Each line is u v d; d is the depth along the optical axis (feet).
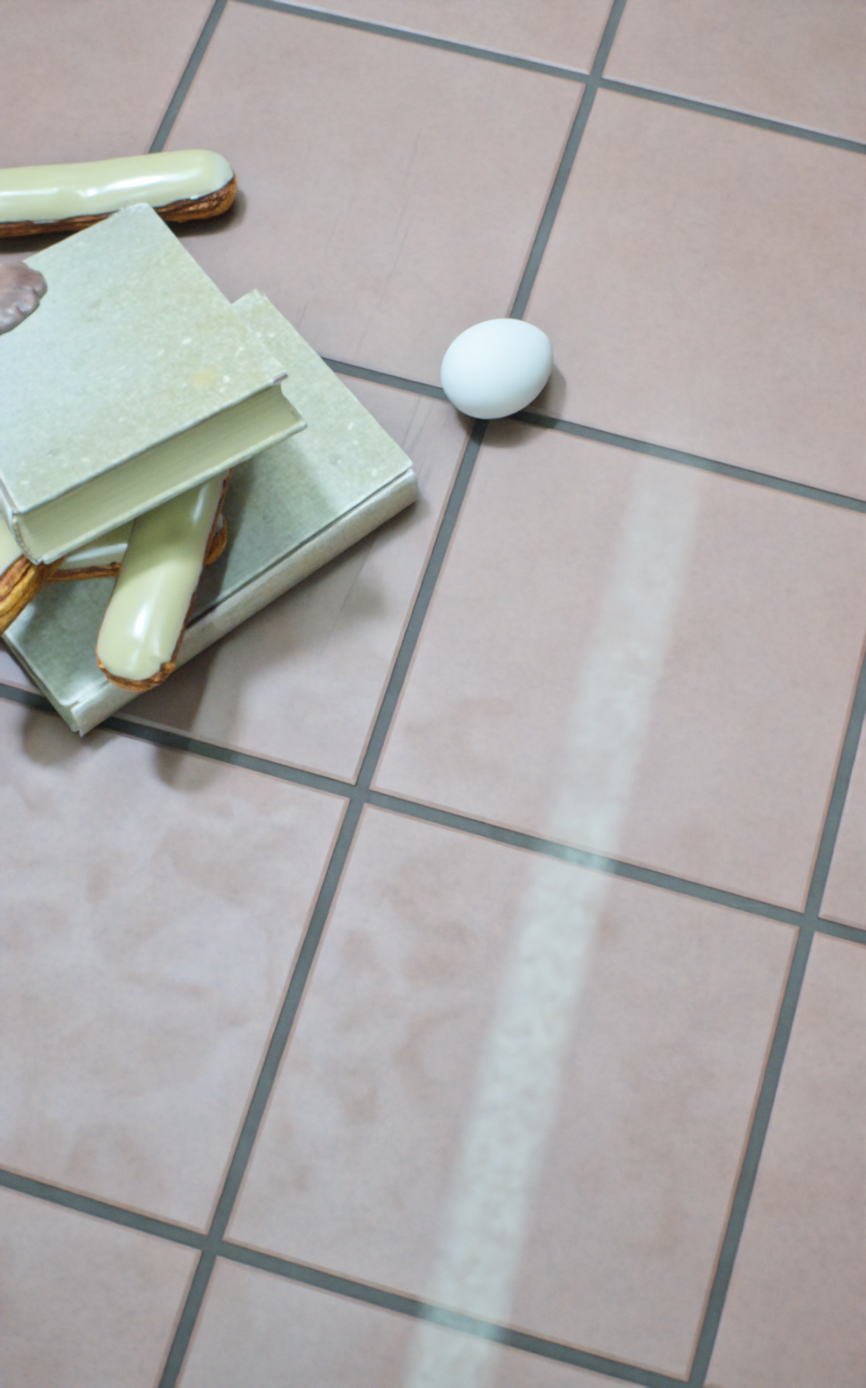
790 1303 2.728
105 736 3.036
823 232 3.379
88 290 3.044
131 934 2.921
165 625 2.815
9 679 3.070
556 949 2.915
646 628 3.104
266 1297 2.729
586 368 3.276
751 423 3.239
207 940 2.918
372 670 3.076
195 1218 2.770
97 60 3.511
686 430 3.234
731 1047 2.862
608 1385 2.687
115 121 3.461
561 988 2.894
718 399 3.255
